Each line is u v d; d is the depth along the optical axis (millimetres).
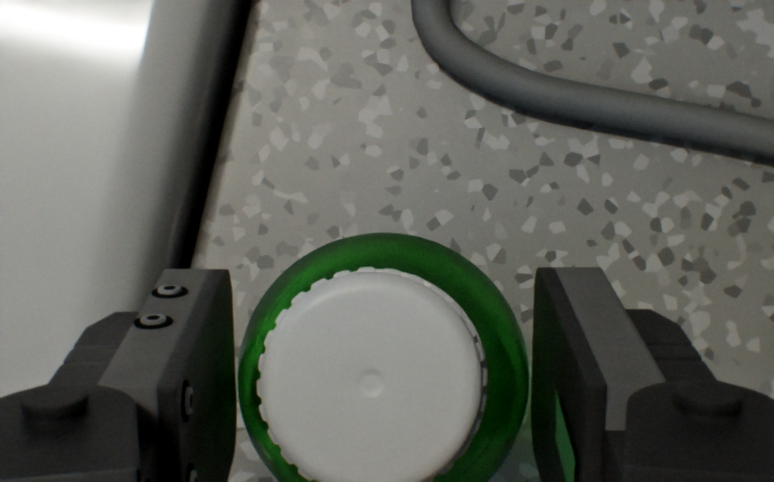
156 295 125
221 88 207
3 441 90
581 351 110
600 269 133
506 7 202
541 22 201
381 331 111
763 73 200
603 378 104
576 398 108
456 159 200
